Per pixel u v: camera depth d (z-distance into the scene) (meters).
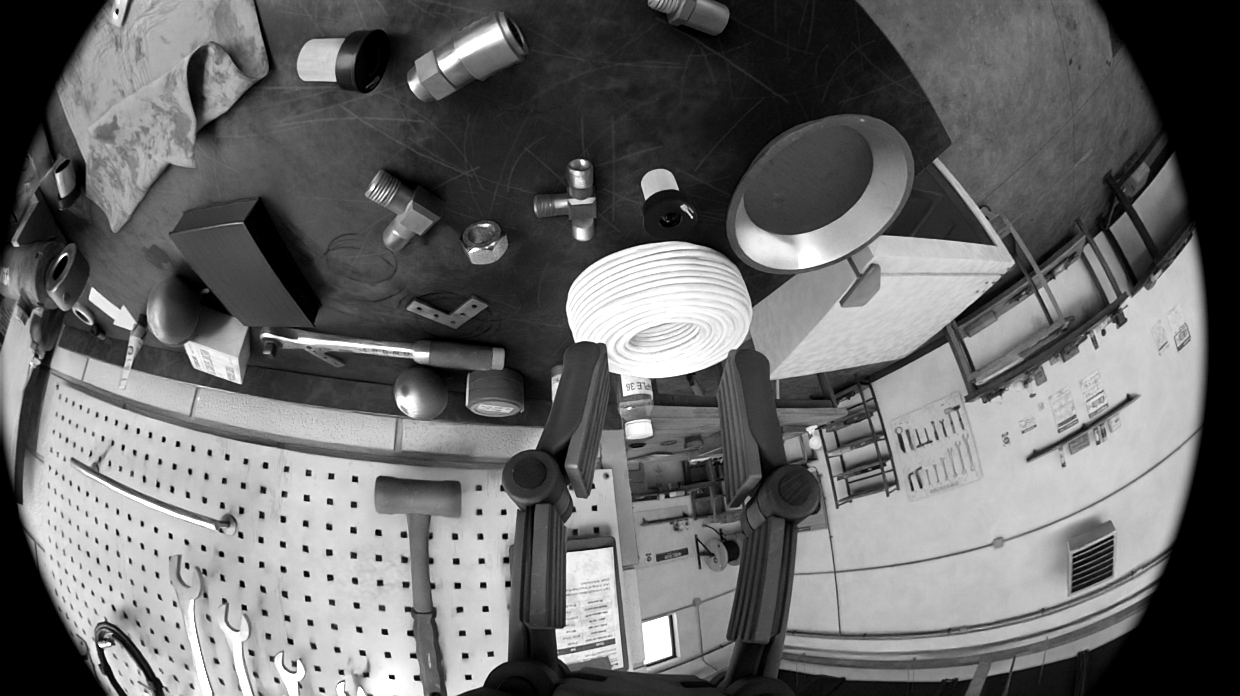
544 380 0.524
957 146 0.936
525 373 0.495
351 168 0.178
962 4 0.363
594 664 0.394
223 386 0.348
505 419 0.550
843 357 0.707
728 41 0.137
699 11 0.111
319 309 0.303
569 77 0.156
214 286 0.197
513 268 0.295
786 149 0.188
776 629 0.053
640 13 0.124
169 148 0.088
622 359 0.345
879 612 2.927
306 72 0.098
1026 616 1.059
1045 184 0.915
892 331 0.607
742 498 0.089
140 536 0.165
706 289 0.258
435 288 0.305
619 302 0.264
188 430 0.298
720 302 0.273
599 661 0.401
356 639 0.307
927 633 2.152
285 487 0.361
